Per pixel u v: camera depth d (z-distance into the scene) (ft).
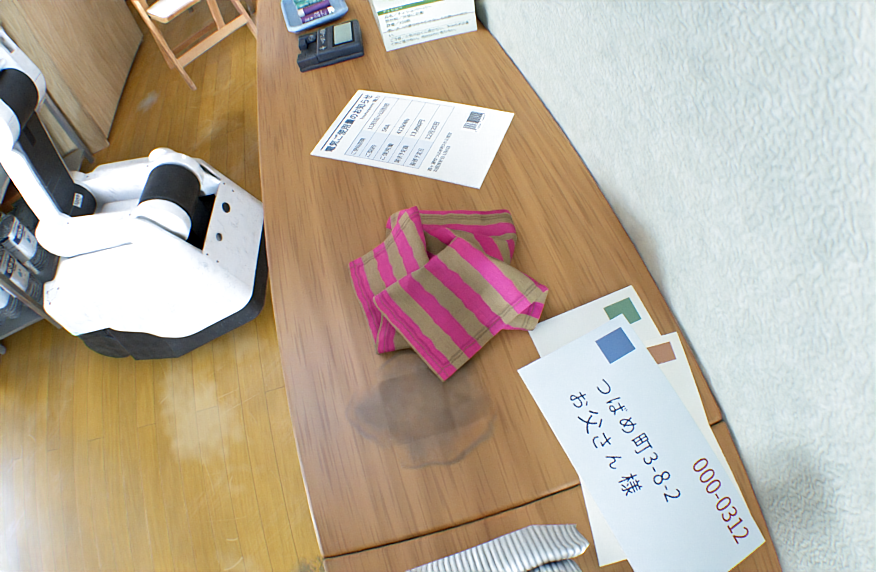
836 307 0.593
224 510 3.728
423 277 1.177
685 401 1.060
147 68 7.776
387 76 1.795
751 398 0.904
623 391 1.092
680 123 0.889
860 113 0.438
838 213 0.542
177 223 3.617
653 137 1.016
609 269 1.270
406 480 1.071
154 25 6.633
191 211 3.786
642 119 1.033
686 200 0.972
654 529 0.924
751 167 0.718
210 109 6.551
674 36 0.783
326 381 1.215
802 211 0.622
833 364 0.622
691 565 0.866
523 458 1.064
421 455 1.094
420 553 0.983
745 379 0.916
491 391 1.152
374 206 1.472
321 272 1.379
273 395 4.223
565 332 1.195
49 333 4.941
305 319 1.310
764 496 0.898
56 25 5.104
